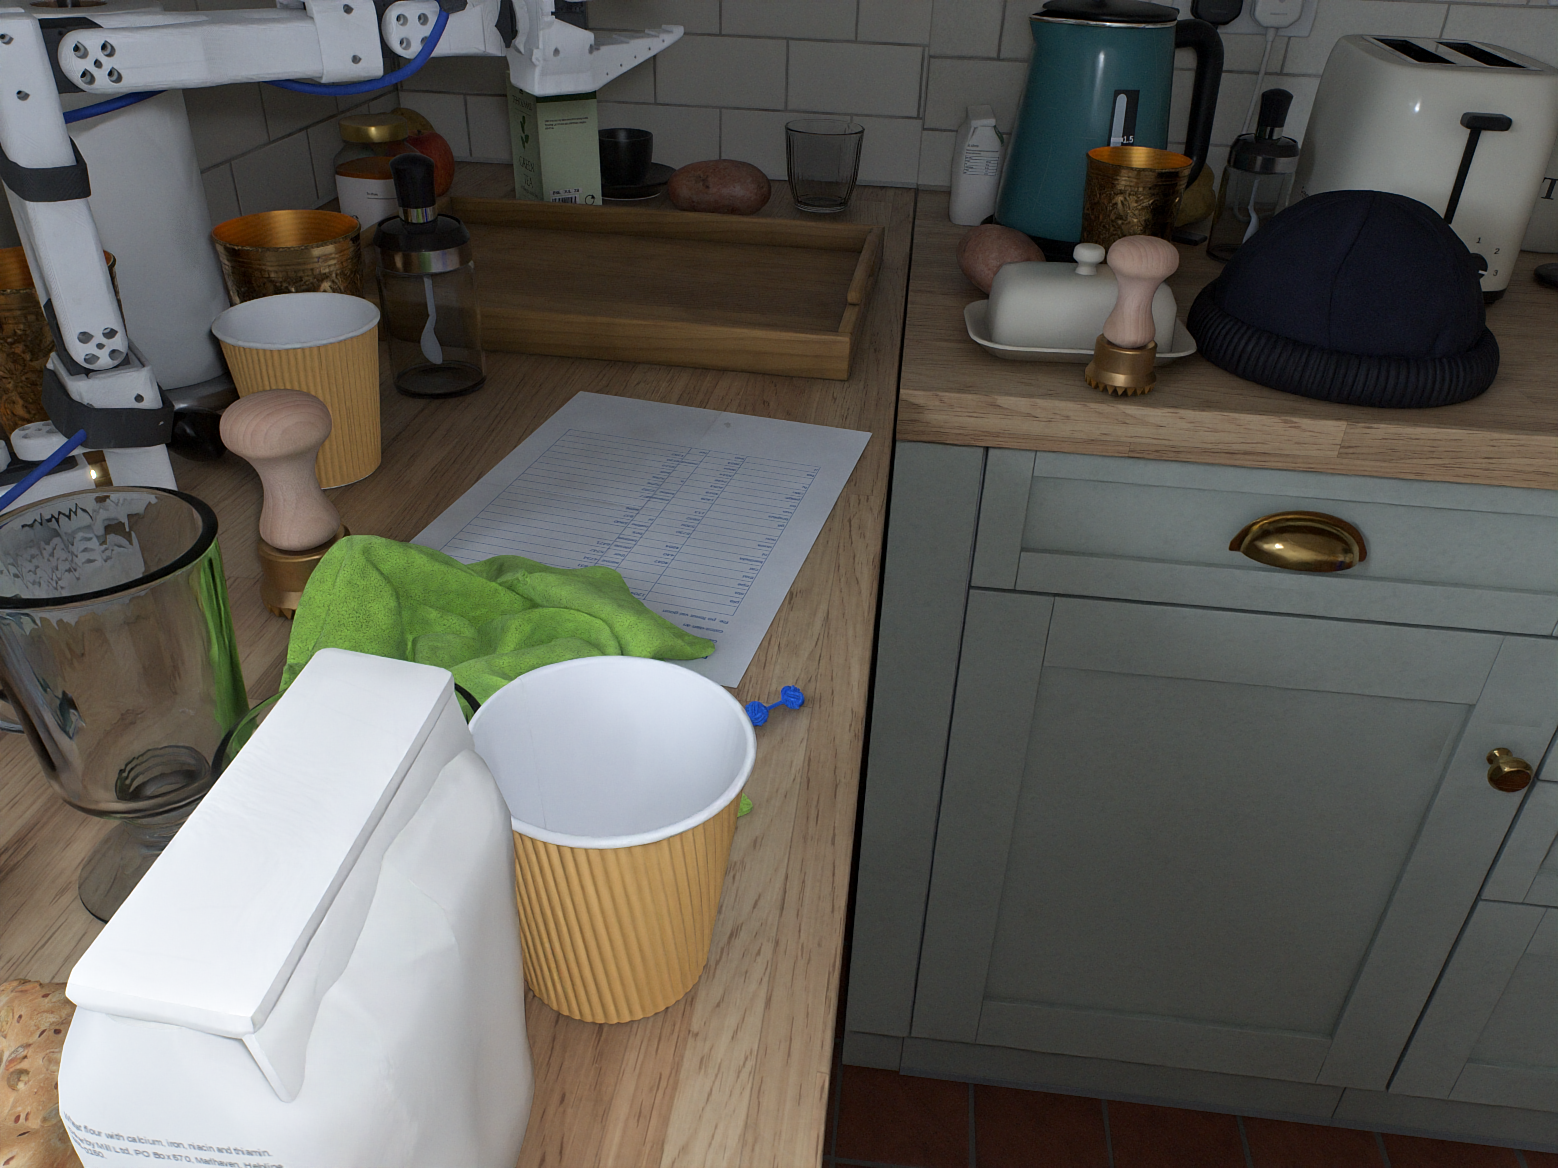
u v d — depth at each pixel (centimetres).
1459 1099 123.7
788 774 49.6
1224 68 126.9
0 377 64.8
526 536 65.6
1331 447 84.0
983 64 129.4
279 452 53.2
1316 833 108.4
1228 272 92.1
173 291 75.9
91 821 46.0
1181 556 95.2
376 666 29.0
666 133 137.1
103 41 47.6
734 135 136.4
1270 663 98.5
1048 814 110.9
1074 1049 126.6
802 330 85.7
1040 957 121.0
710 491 70.9
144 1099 21.9
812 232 110.9
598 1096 36.6
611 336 87.3
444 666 51.1
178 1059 21.3
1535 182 99.9
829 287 102.1
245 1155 22.5
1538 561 91.8
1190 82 128.0
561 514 67.9
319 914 23.0
